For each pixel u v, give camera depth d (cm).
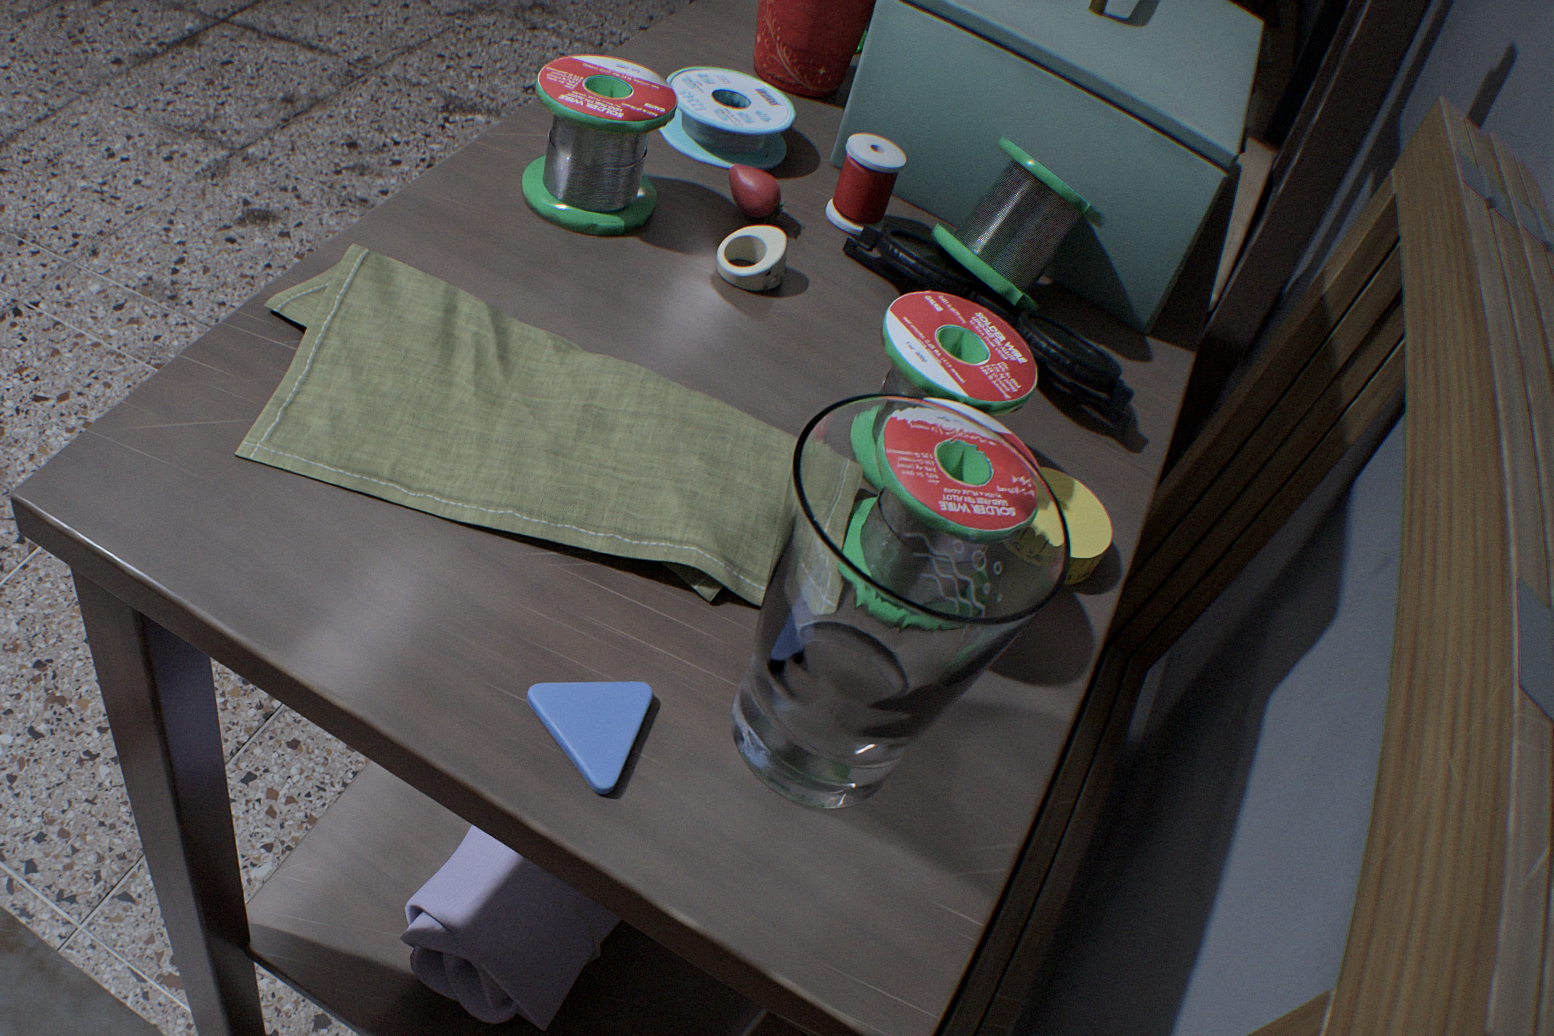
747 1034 41.7
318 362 46.4
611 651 41.0
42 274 142.0
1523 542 29.1
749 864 37.4
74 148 157.0
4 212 148.6
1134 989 71.7
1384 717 52.3
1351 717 57.1
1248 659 83.0
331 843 82.1
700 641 41.5
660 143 57.5
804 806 38.6
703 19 66.1
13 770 107.4
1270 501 78.5
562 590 42.2
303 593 41.4
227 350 47.2
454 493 43.7
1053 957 94.4
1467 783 26.3
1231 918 61.5
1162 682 108.7
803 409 47.9
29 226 147.1
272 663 40.0
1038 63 47.5
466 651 40.6
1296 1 208.1
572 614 41.7
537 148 56.2
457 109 166.4
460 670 40.2
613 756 38.4
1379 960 26.7
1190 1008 60.5
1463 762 27.0
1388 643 55.7
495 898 71.0
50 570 118.7
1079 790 90.3
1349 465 76.1
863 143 52.0
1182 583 88.6
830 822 38.3
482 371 46.3
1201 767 82.4
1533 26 53.8
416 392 45.4
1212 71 48.9
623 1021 77.2
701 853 37.5
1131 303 53.0
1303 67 141.8
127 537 42.1
